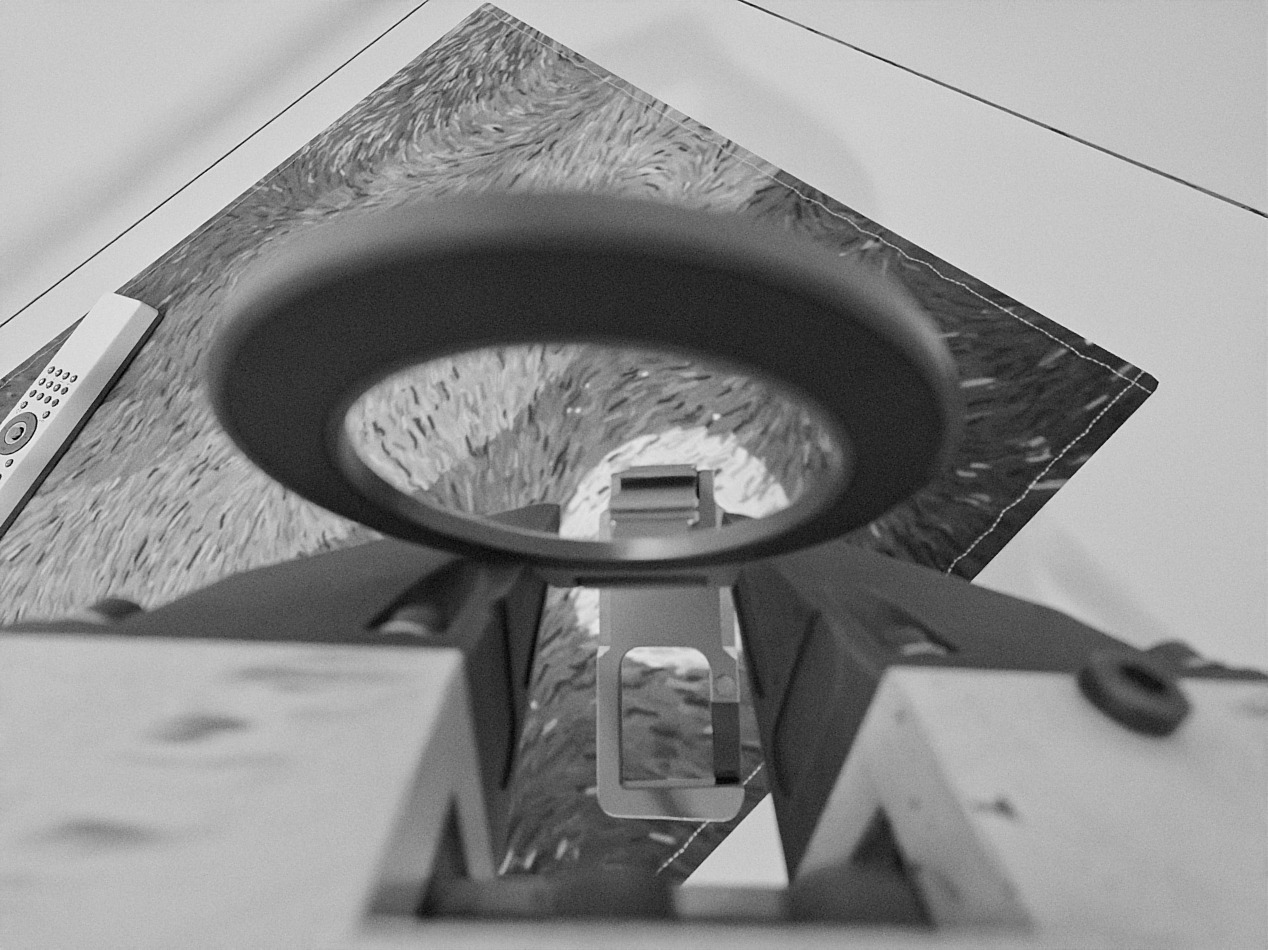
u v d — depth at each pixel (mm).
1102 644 51
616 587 80
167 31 382
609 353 300
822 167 317
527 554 64
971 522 231
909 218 292
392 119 419
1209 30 226
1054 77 277
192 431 344
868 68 337
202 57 402
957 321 265
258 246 397
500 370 311
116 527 328
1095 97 270
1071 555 220
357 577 56
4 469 340
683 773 219
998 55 289
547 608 255
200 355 368
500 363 313
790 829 59
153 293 402
